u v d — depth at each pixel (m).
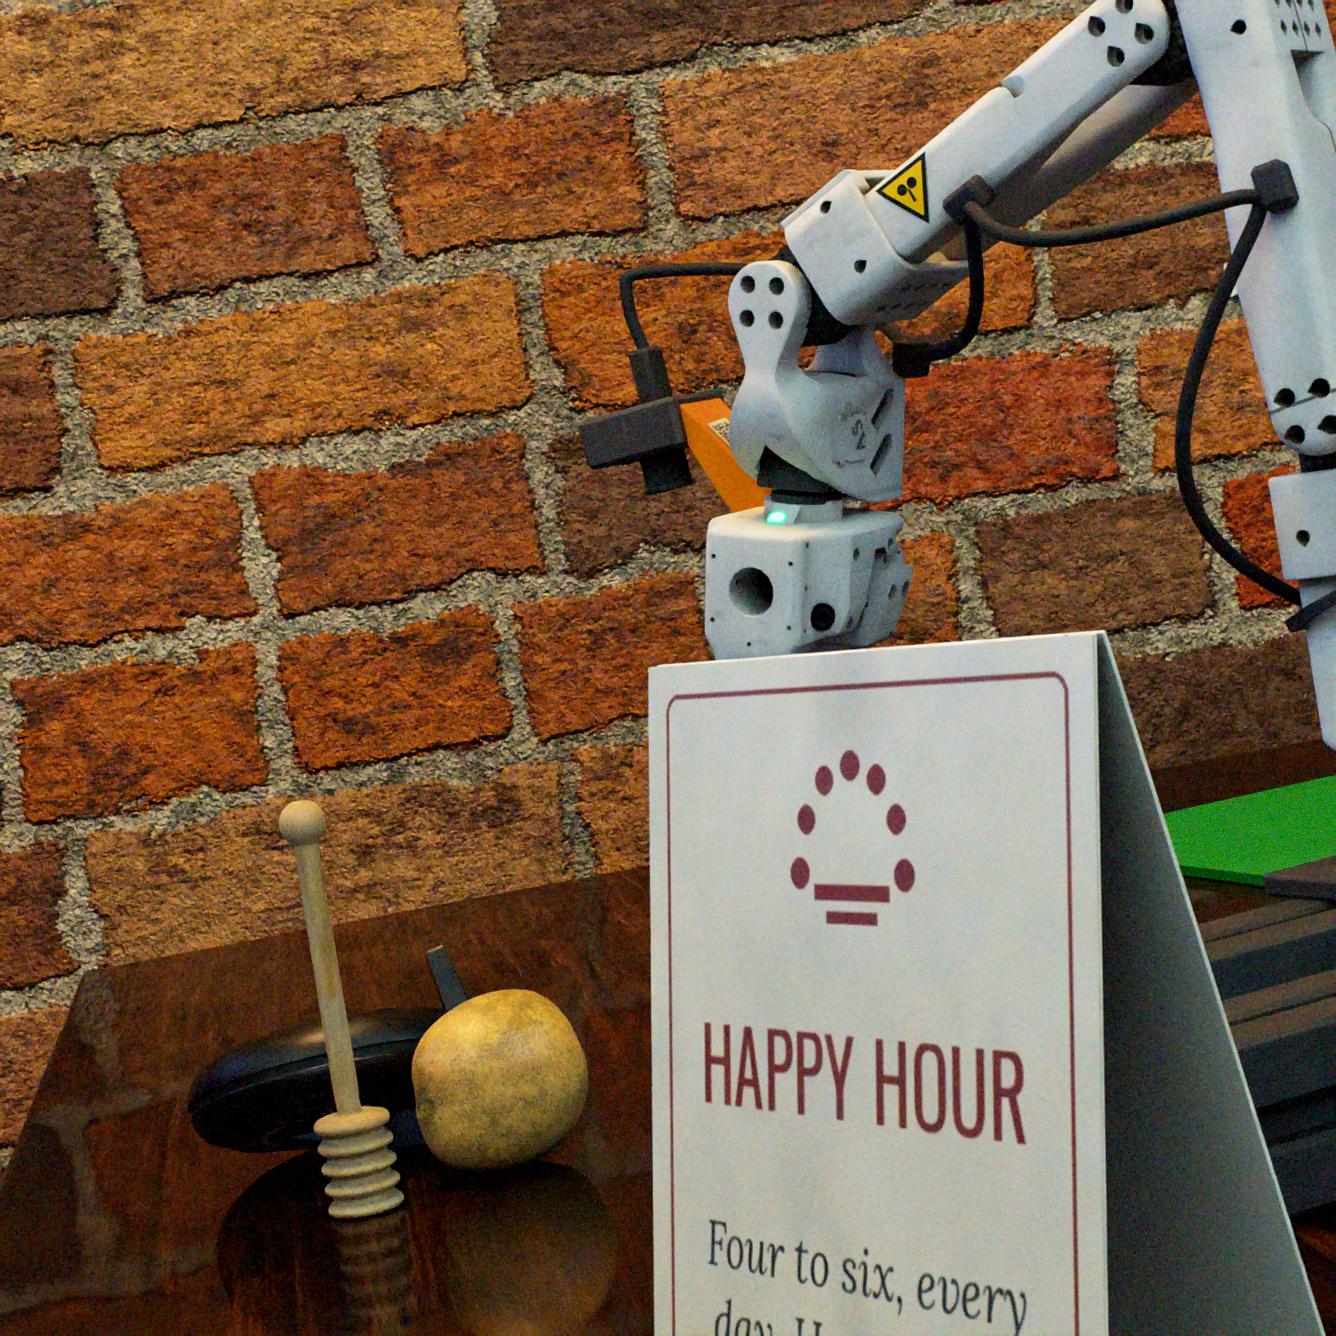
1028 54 1.416
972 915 0.390
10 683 1.354
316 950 0.779
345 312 1.371
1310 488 0.784
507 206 1.381
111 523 1.359
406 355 1.376
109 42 1.350
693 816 0.443
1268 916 0.757
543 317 1.385
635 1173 0.777
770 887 0.427
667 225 1.392
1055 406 1.424
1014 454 1.422
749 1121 0.430
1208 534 0.797
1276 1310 0.395
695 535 1.400
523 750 1.391
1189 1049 0.390
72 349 1.353
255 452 1.367
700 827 0.441
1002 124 0.819
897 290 0.854
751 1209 0.429
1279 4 0.785
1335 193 0.789
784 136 1.399
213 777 1.370
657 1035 0.449
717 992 0.437
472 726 1.387
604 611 1.395
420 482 1.379
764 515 0.903
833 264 0.854
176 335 1.360
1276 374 0.776
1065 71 0.807
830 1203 0.414
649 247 1.391
